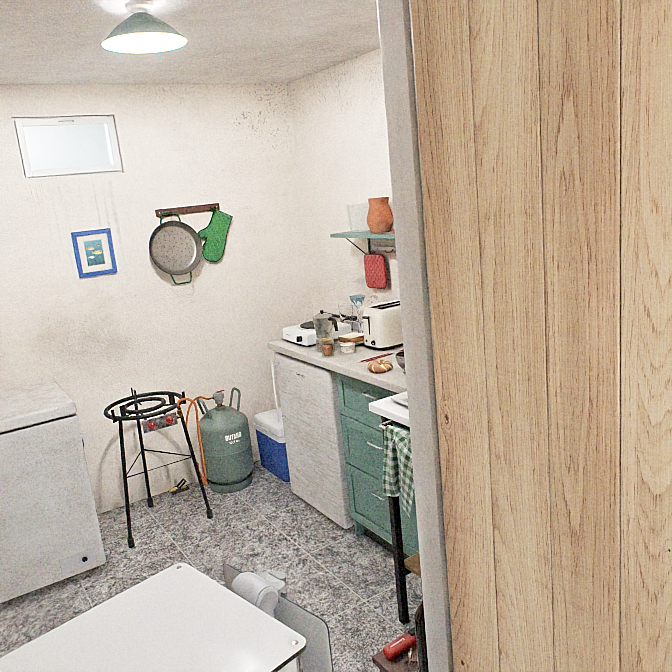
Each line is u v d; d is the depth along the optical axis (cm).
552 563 89.4
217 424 364.9
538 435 86.4
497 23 77.7
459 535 102.5
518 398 87.6
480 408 93.2
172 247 361.2
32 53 256.8
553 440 84.7
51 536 290.0
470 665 107.3
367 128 335.0
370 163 339.0
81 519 296.3
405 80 95.6
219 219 373.6
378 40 297.1
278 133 391.9
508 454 91.1
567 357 80.4
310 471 332.8
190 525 341.5
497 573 97.9
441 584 114.5
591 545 83.8
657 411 73.0
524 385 86.4
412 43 94.5
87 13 212.0
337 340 330.3
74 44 249.6
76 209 336.1
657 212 68.2
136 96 344.5
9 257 322.4
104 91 335.5
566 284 78.3
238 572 145.8
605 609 84.3
